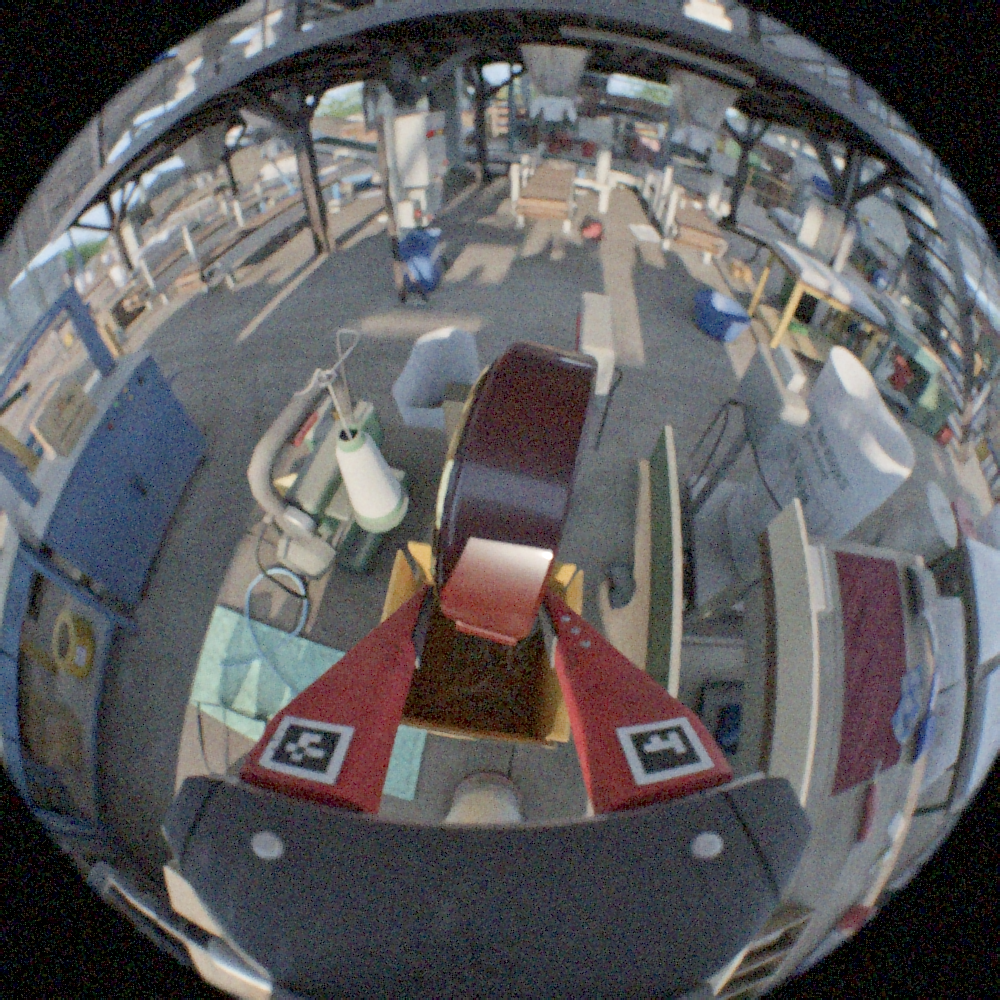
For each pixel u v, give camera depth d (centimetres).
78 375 273.7
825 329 274.0
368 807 6.0
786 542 55.9
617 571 56.8
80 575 129.7
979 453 203.9
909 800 23.5
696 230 272.8
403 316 241.2
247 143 369.1
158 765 95.1
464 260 287.1
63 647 88.6
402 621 13.5
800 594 48.8
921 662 43.2
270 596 57.2
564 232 327.4
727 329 223.1
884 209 325.2
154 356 251.3
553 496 12.3
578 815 40.9
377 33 94.1
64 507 81.1
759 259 355.0
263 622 54.8
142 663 120.4
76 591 89.2
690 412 196.2
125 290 288.2
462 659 52.4
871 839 22.9
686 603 143.0
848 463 74.9
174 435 147.9
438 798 42.5
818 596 46.5
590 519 64.7
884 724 38.8
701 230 263.8
